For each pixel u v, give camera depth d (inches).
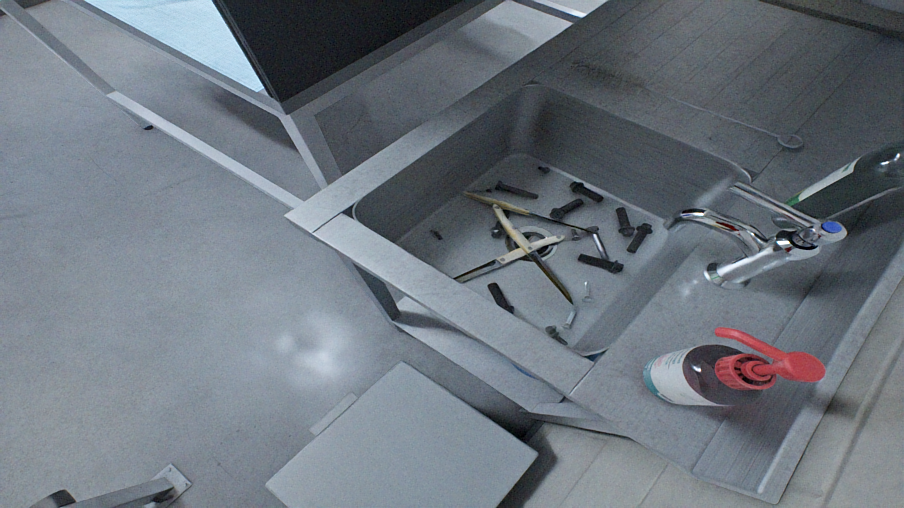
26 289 54.60
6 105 71.12
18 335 51.59
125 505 37.51
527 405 40.36
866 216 20.65
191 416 47.01
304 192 62.81
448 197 29.92
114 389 48.44
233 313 53.12
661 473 17.90
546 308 26.36
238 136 68.44
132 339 51.35
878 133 23.93
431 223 29.48
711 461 14.83
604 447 25.12
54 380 48.95
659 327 18.09
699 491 15.08
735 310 18.52
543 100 27.02
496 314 18.33
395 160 22.71
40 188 62.71
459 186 29.96
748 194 14.68
